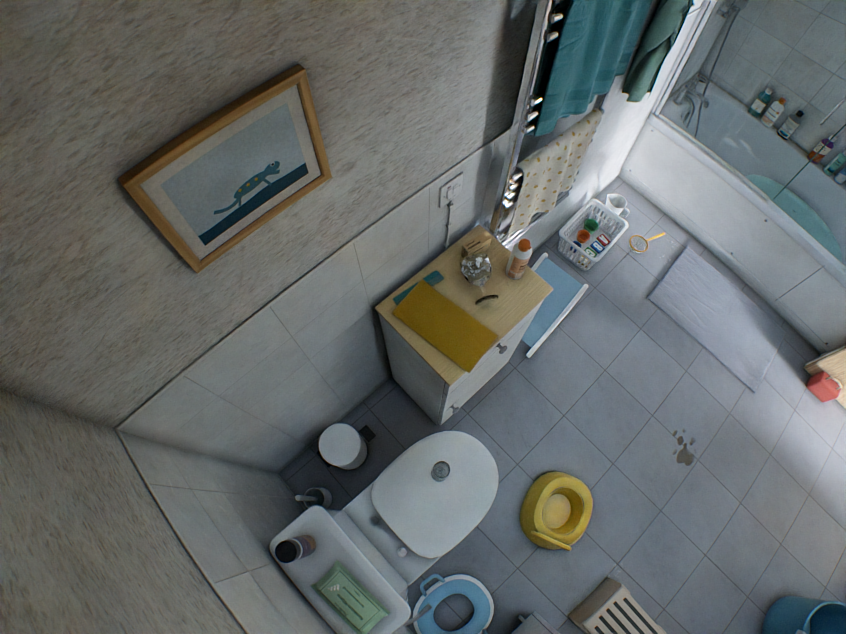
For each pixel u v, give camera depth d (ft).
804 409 6.635
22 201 1.382
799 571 5.509
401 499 4.906
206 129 1.772
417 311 4.453
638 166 8.100
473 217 4.846
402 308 4.447
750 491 6.112
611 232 8.015
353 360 5.344
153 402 2.950
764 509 5.971
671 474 6.308
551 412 6.773
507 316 4.458
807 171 6.934
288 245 2.905
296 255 3.050
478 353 4.260
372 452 6.546
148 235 2.003
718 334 7.260
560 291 7.137
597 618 5.047
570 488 5.875
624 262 7.894
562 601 5.599
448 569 5.837
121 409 2.725
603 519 6.073
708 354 7.124
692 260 7.890
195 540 2.681
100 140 1.490
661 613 5.430
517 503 6.213
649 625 4.953
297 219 2.783
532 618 5.108
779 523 5.854
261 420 4.612
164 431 3.320
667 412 6.724
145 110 1.554
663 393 6.859
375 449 6.564
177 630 1.763
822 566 5.513
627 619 5.011
